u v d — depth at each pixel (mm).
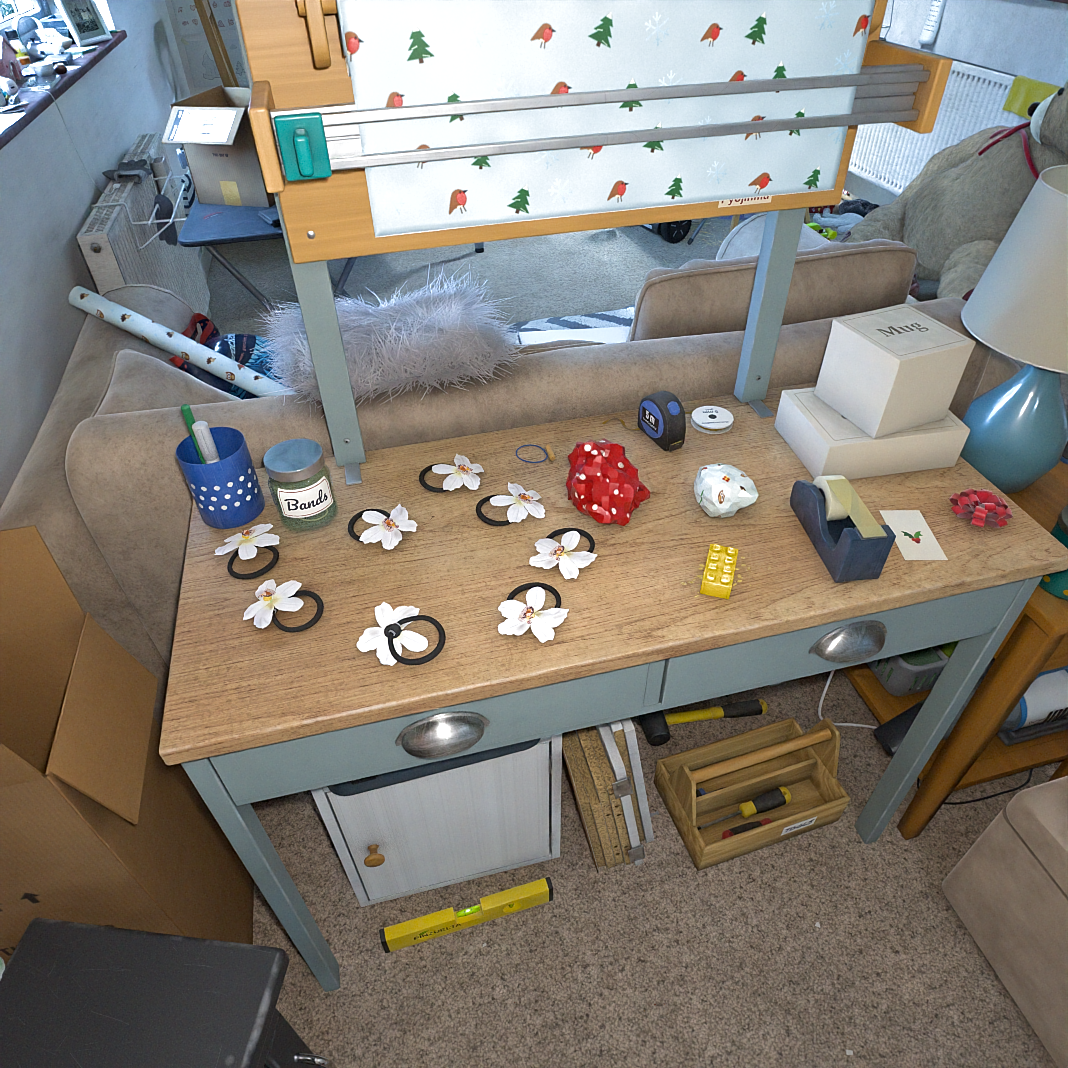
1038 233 905
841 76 710
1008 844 1078
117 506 1025
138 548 1080
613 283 3267
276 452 883
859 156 3923
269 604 805
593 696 830
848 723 1555
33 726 955
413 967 1226
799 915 1274
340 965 1230
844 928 1256
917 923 1258
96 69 2285
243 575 849
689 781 1275
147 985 707
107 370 1426
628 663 771
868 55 806
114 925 913
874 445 934
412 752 783
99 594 1138
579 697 824
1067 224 871
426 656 747
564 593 826
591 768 1168
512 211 730
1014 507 919
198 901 1037
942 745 1335
